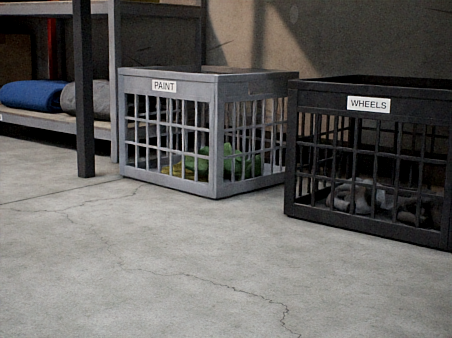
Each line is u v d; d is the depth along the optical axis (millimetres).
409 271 1221
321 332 964
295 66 2204
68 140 2632
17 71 3039
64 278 1158
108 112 2281
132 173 1938
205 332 957
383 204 1600
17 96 2613
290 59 2213
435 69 1890
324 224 1512
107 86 2311
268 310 1037
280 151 1892
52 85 2563
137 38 2692
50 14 2357
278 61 2247
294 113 1508
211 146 1690
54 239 1374
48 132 2832
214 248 1332
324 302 1072
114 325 975
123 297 1079
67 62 3024
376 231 1422
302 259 1276
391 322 1002
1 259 1250
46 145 2507
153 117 2400
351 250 1335
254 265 1238
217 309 1037
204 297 1084
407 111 1338
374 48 2005
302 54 2179
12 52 3004
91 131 1940
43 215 1552
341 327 981
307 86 1475
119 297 1078
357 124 1413
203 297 1084
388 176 2034
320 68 2141
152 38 2635
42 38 3123
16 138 2659
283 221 1534
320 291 1118
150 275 1178
